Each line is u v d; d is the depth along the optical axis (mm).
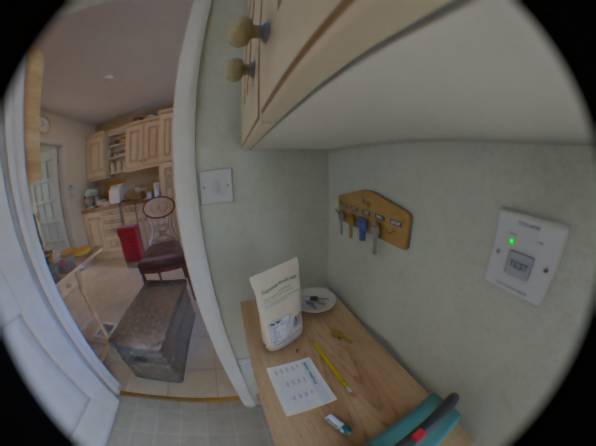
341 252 553
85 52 610
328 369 311
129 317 894
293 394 256
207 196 483
